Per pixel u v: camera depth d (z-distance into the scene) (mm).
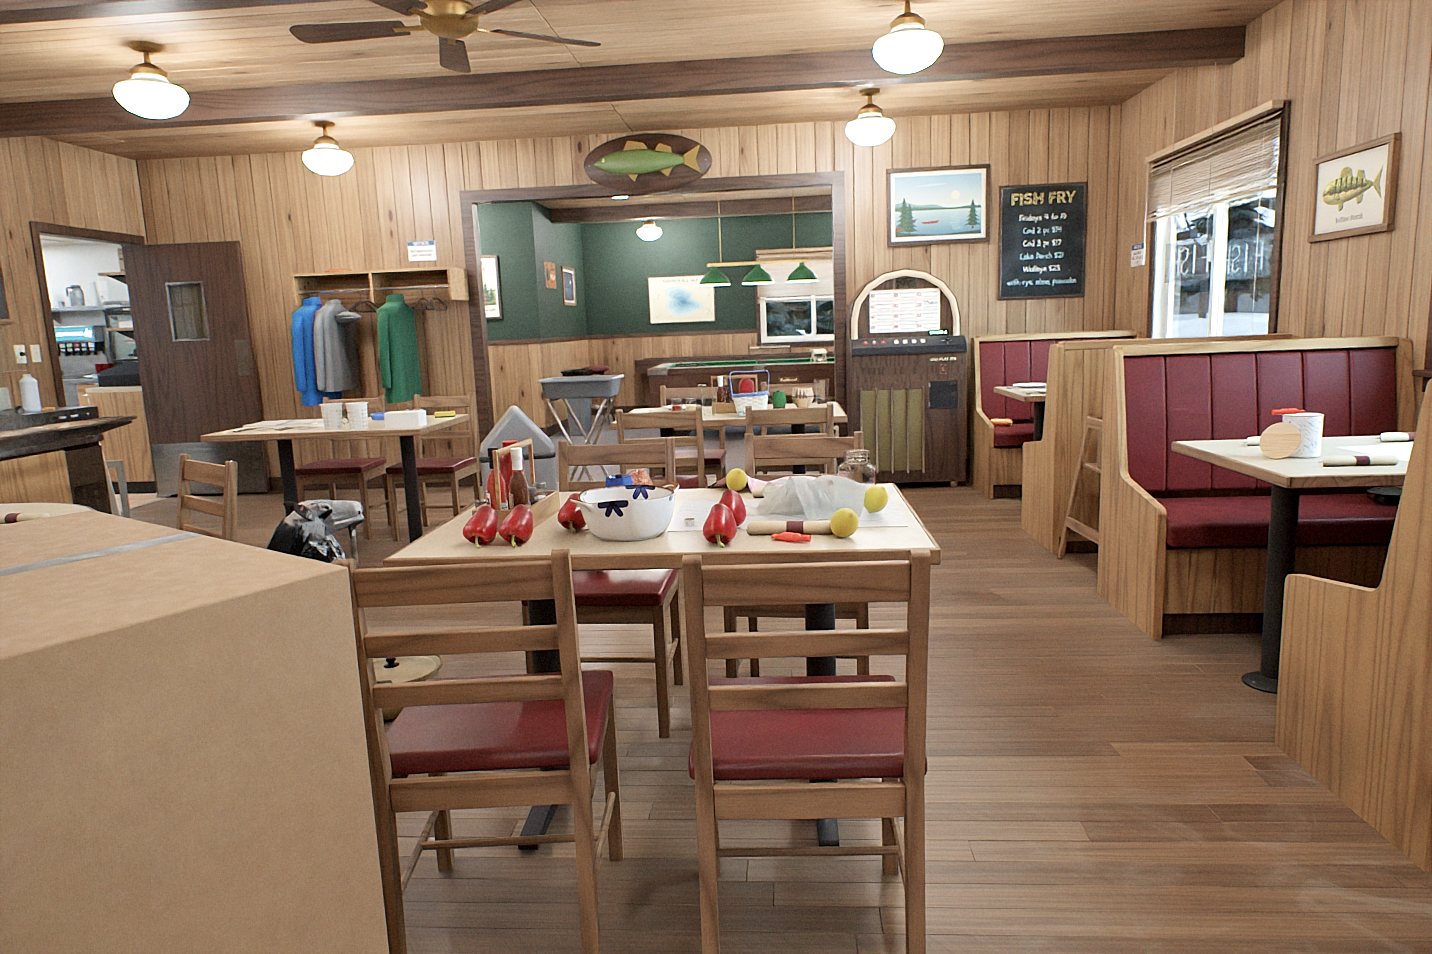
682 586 4283
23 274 6013
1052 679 3033
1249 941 1751
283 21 4139
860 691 1516
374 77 5086
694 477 4576
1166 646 3288
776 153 6736
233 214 7117
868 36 4699
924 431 6388
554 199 6977
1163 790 2309
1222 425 3664
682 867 2062
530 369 10366
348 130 6359
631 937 1832
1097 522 4557
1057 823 2179
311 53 4618
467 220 6985
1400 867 1960
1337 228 4007
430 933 1869
